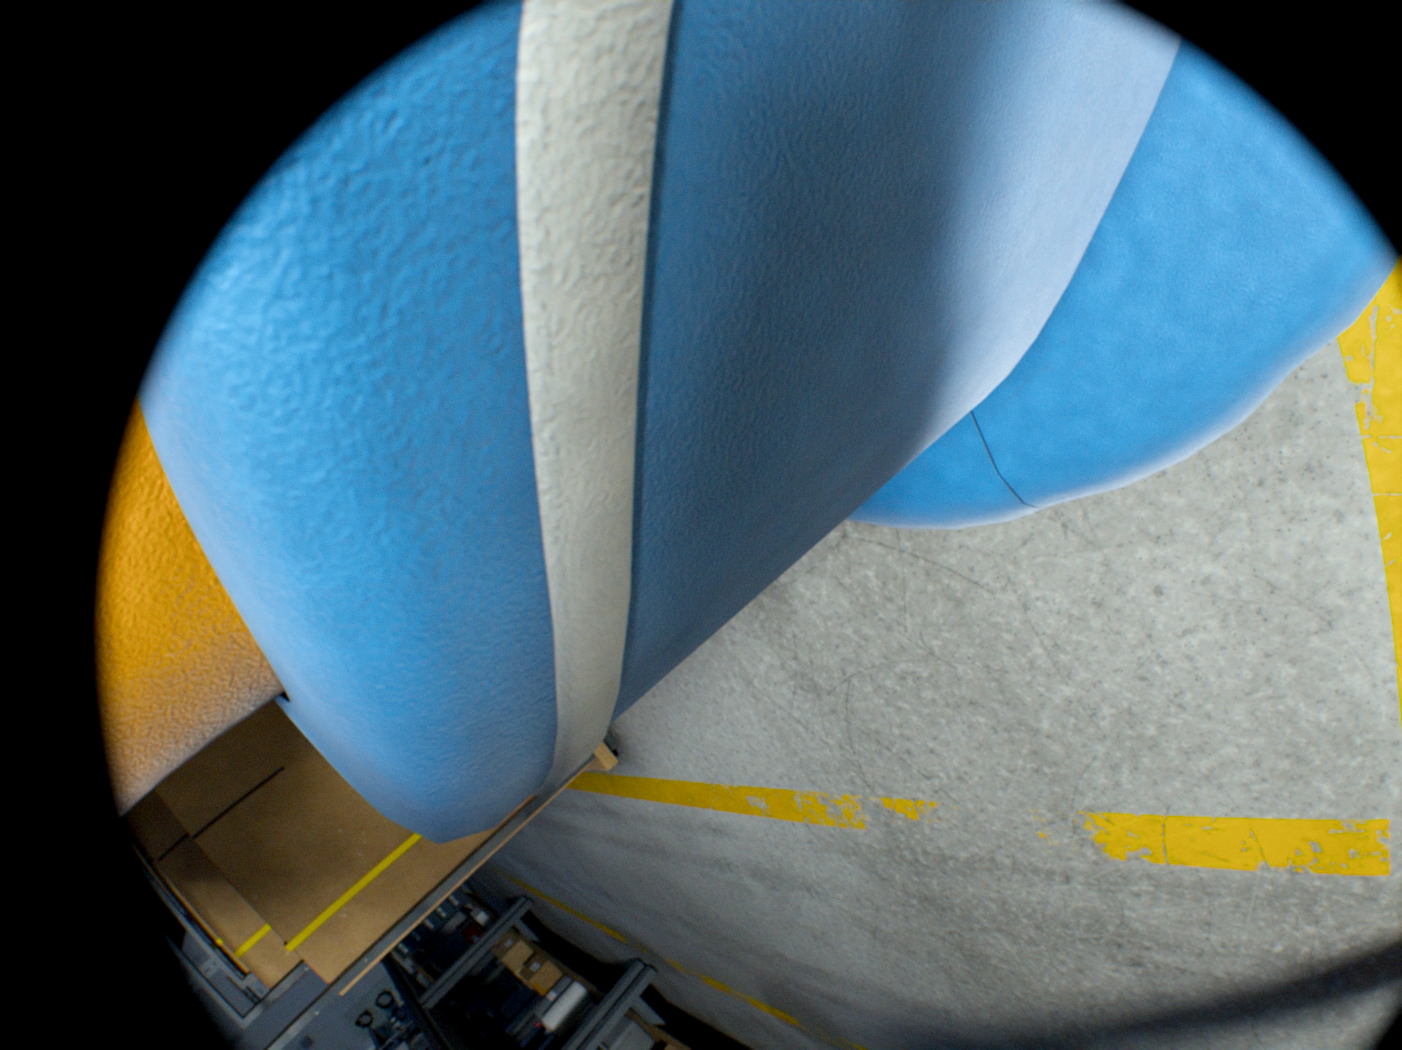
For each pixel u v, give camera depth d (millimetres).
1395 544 348
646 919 2116
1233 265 196
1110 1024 855
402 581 51
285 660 66
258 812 851
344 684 59
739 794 1093
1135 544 456
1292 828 506
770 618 758
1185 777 546
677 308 59
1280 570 404
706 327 65
